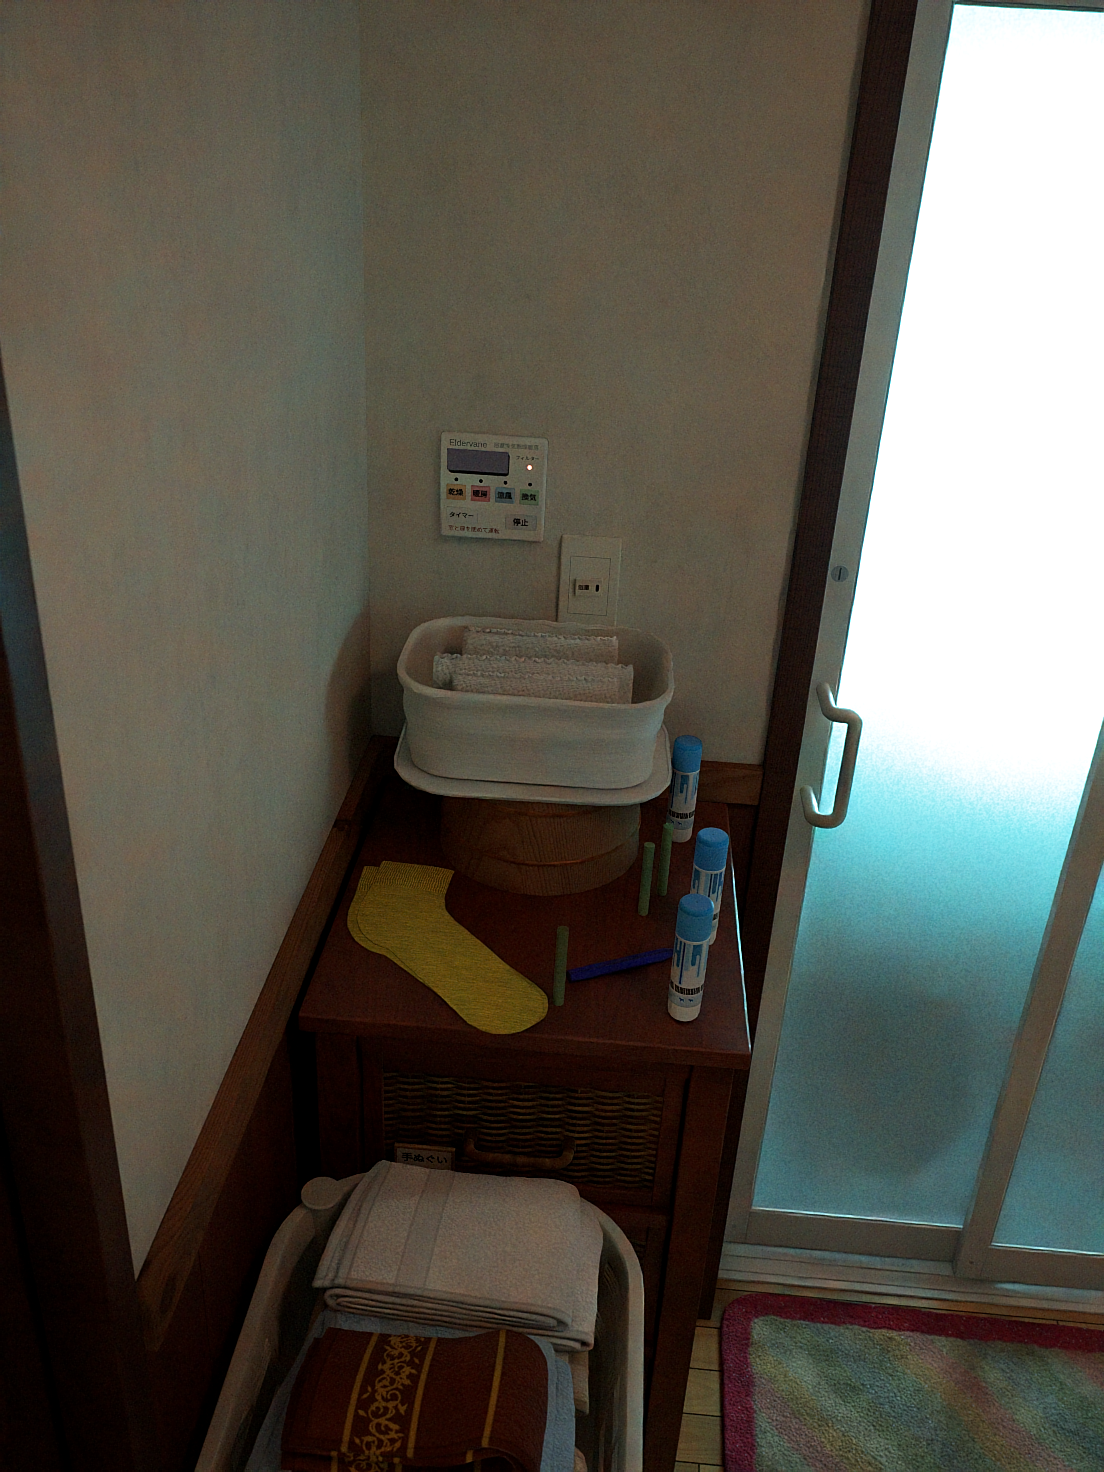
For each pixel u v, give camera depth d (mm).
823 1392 1908
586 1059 1223
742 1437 1839
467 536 1464
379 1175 1179
